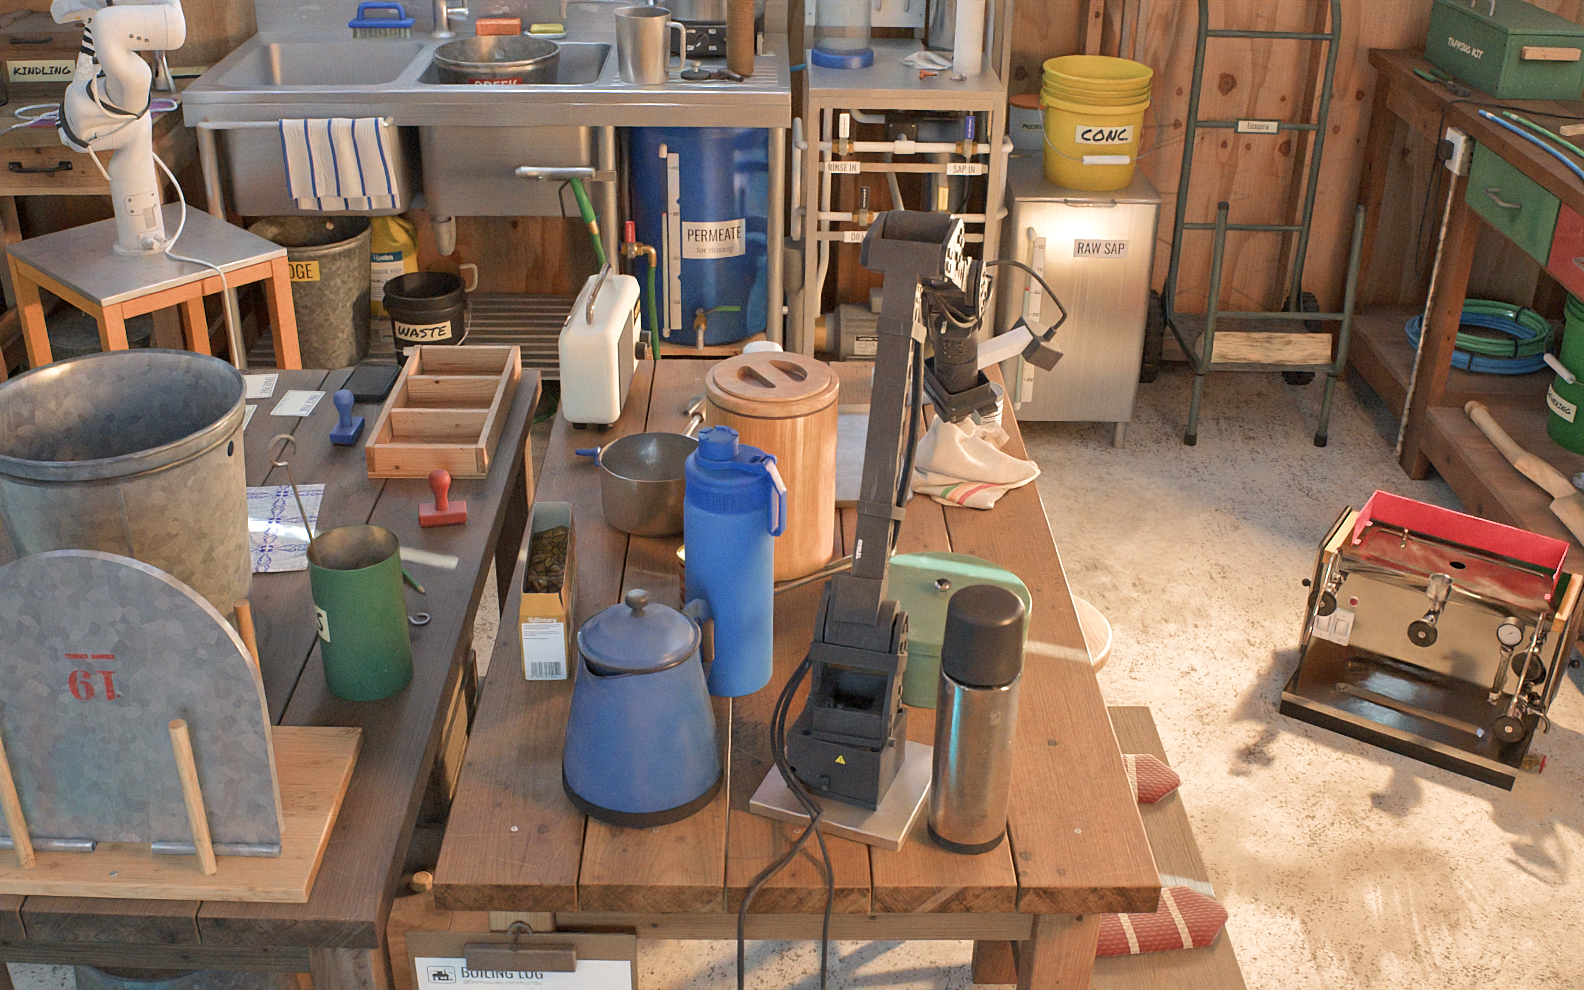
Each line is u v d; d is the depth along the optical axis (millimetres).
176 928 1485
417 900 2326
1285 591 3415
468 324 4168
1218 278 3806
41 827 1520
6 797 1458
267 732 1483
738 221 3847
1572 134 3264
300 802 1600
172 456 1631
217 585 1754
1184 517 3702
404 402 2442
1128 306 3816
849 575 1557
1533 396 3851
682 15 3739
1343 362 3890
